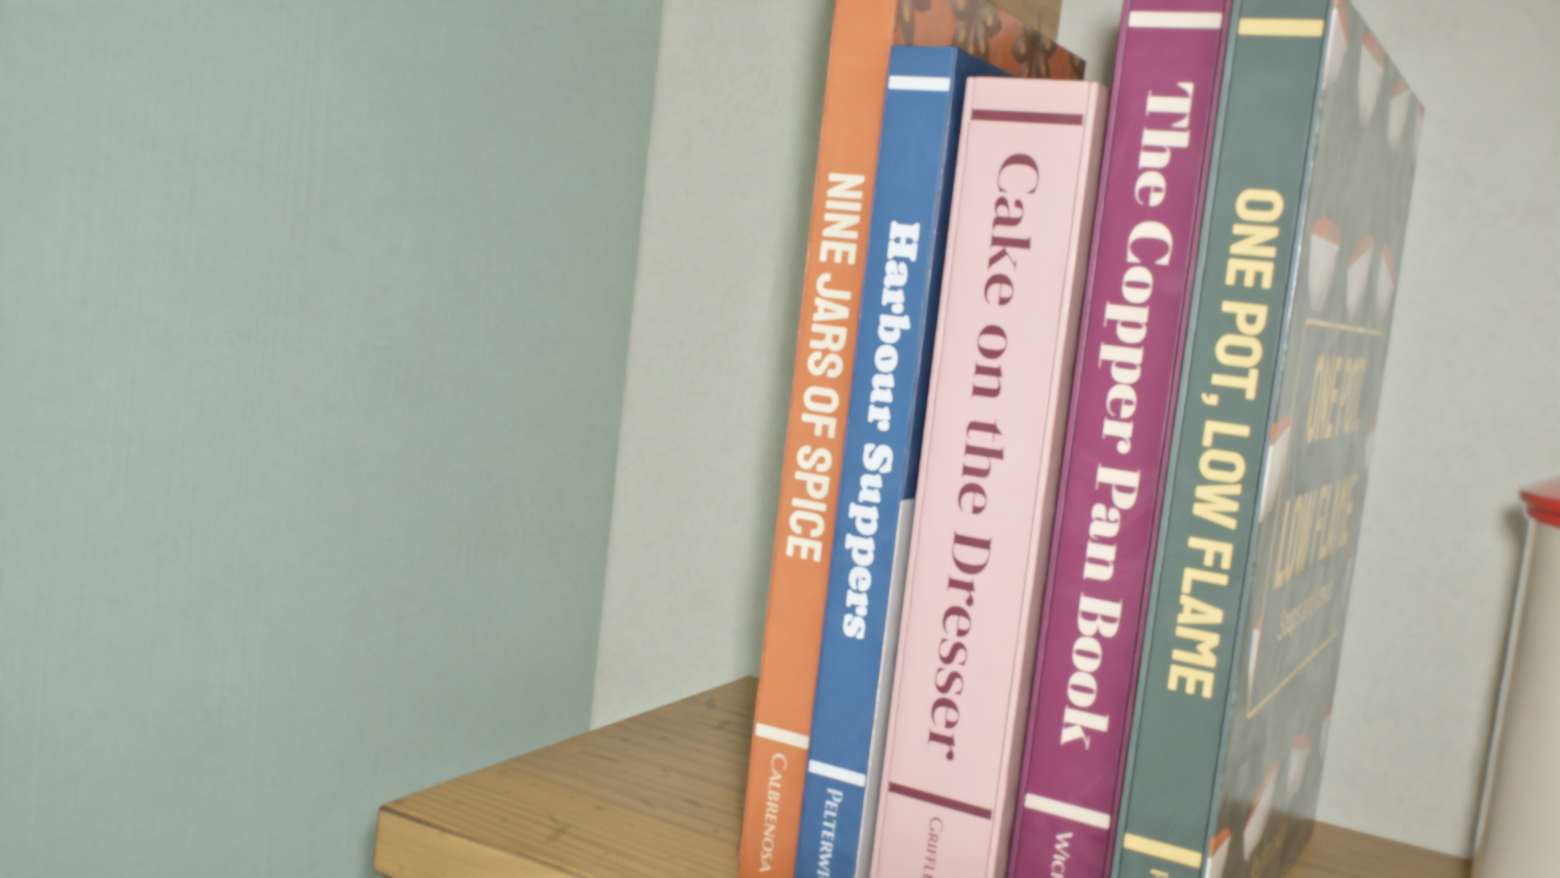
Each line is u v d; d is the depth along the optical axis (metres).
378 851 0.445
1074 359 0.375
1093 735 0.372
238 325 0.470
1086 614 0.372
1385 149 0.423
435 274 0.544
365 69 0.500
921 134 0.377
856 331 0.394
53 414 0.418
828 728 0.397
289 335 0.489
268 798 0.511
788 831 0.410
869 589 0.389
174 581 0.463
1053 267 0.367
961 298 0.378
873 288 0.385
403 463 0.545
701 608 0.650
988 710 0.380
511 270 0.581
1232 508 0.346
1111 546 0.368
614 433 0.659
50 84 0.403
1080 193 0.363
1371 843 0.508
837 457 0.398
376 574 0.541
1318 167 0.340
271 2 0.462
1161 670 0.355
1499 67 0.494
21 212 0.401
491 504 0.592
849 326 0.394
